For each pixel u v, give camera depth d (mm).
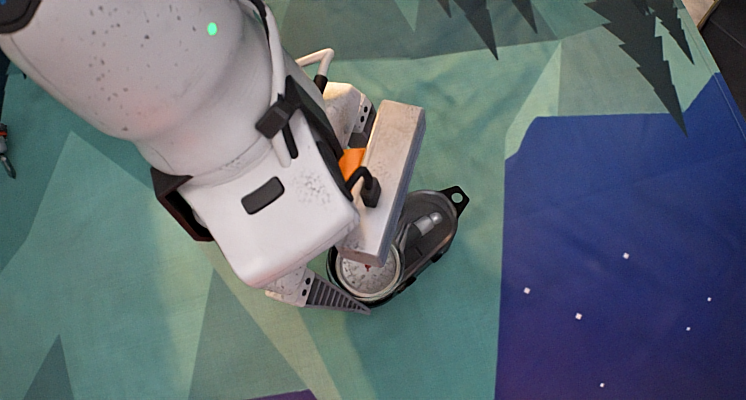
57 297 539
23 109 598
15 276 546
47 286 543
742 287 529
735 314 522
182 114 263
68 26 210
